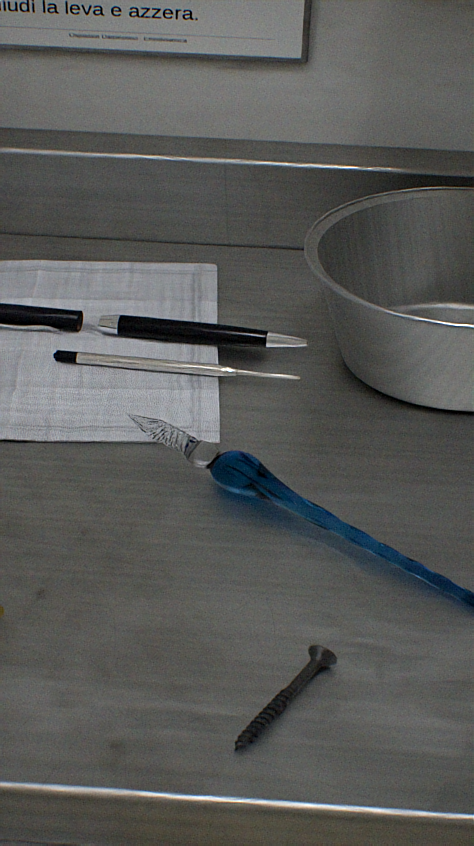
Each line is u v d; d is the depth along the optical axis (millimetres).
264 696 484
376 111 727
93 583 528
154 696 482
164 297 697
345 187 721
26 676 489
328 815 446
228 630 509
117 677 489
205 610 518
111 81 726
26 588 525
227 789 451
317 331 677
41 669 492
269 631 510
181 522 558
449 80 713
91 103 735
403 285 687
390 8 693
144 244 743
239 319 684
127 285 706
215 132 740
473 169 715
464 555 546
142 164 721
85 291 700
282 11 694
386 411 624
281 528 557
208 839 457
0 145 725
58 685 486
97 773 455
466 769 460
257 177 721
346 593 527
